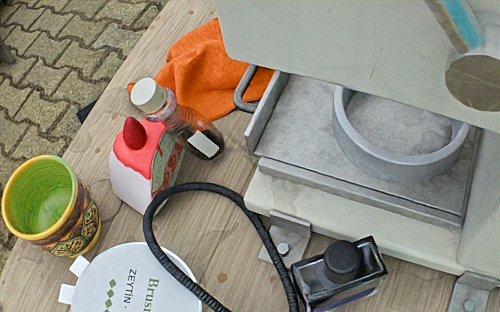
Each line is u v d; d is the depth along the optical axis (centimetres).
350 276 32.8
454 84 16.3
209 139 46.0
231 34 23.4
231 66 52.5
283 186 43.9
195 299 36.7
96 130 53.7
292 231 44.6
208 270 43.9
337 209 42.2
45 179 45.0
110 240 46.4
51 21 189.0
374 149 39.5
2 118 162.9
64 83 167.4
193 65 51.4
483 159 38.2
